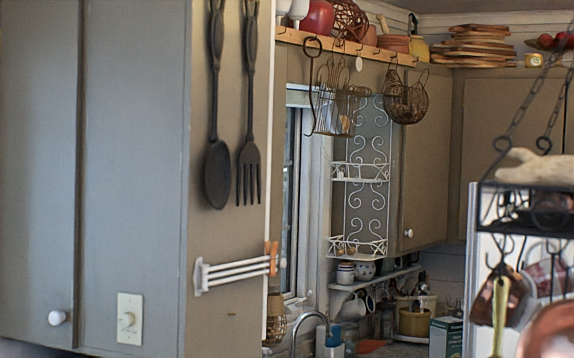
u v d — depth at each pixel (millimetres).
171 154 2016
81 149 2141
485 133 4263
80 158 2144
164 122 2022
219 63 2052
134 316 2076
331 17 3298
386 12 4353
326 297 3981
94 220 2130
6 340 2331
